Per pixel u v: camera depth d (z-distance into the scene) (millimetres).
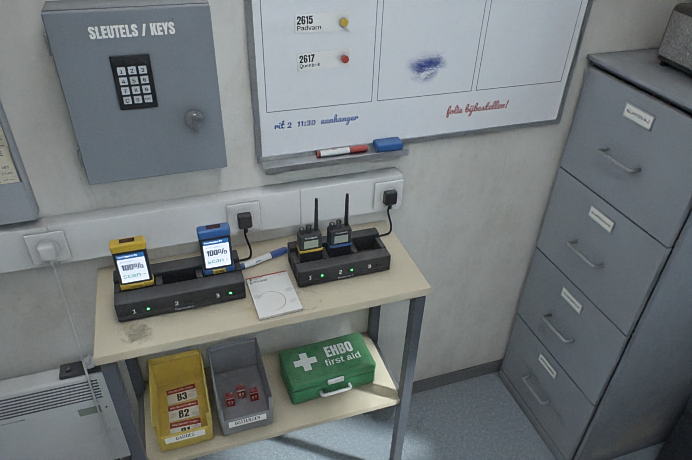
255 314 1300
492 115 1533
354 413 1636
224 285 1297
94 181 1195
